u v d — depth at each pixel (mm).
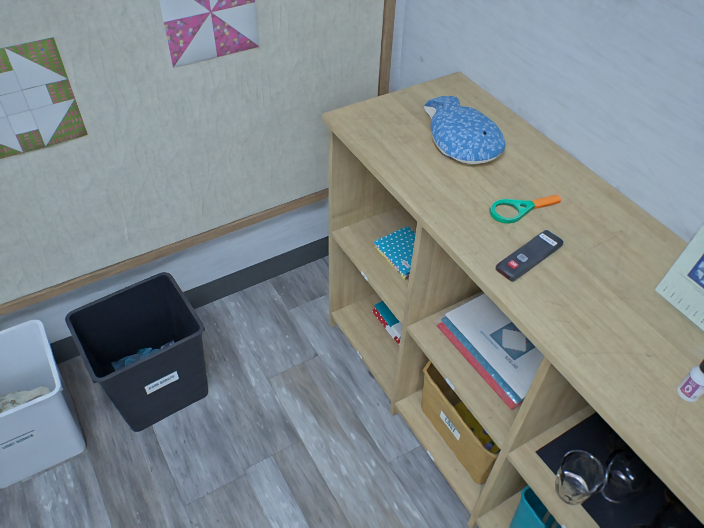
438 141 1309
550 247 1125
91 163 1487
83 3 1243
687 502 836
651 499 1204
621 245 1157
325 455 1724
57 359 1899
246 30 1460
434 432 1691
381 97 1489
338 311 1975
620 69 1162
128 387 1577
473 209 1218
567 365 970
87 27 1277
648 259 1133
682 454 871
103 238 1651
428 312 1493
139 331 1800
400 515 1614
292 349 1967
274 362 1932
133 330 1784
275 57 1555
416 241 1280
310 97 1696
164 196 1663
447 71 1634
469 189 1260
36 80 1292
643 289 1082
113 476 1671
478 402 1344
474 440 1467
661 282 1059
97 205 1574
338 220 1684
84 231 1605
